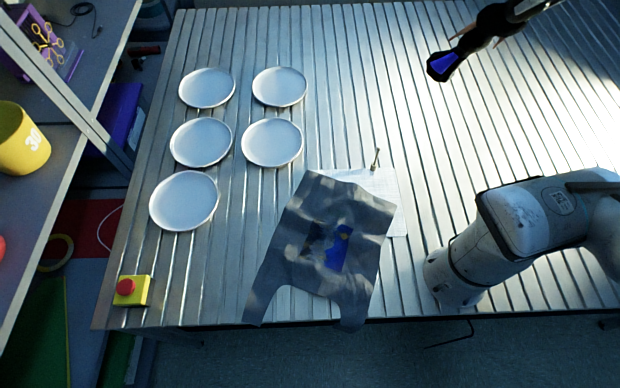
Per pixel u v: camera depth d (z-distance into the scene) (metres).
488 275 0.640
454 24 1.375
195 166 1.012
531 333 1.492
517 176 1.005
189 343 1.312
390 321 1.305
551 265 0.870
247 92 1.192
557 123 1.107
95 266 1.154
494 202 0.520
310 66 1.256
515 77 1.217
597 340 1.476
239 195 0.981
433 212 0.961
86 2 1.284
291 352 1.463
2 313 0.716
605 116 1.120
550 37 1.328
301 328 1.512
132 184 1.004
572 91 1.179
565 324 1.510
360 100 1.167
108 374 1.201
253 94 1.169
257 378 1.415
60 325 1.052
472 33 0.614
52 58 1.078
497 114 1.129
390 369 1.427
